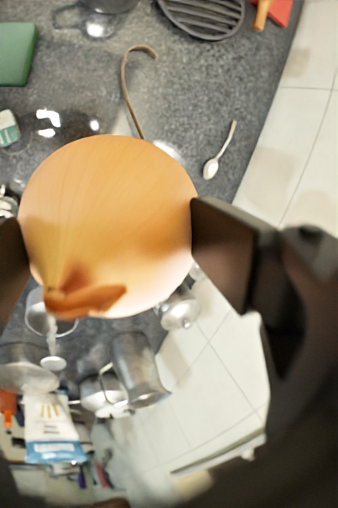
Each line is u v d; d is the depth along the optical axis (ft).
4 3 0.462
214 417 1.358
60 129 0.951
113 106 0.994
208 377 1.523
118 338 1.839
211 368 1.519
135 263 0.206
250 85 1.179
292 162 1.165
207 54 0.992
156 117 1.105
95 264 0.193
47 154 0.986
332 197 0.931
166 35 0.868
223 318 1.519
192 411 1.584
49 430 1.448
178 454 1.584
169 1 0.750
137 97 1.012
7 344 1.434
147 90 1.009
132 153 0.217
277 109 1.262
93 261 0.192
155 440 1.980
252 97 1.229
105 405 1.806
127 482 2.462
